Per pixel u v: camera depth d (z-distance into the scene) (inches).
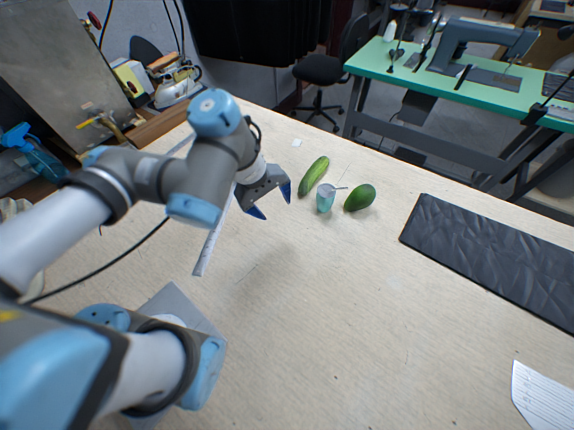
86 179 9.32
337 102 100.57
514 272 21.93
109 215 10.27
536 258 22.63
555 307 20.12
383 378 18.01
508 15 150.67
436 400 17.17
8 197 27.86
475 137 85.18
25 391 4.12
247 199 17.16
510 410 16.74
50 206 8.46
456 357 18.63
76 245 25.40
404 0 94.43
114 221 10.45
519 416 16.55
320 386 17.85
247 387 17.96
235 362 18.90
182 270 23.45
